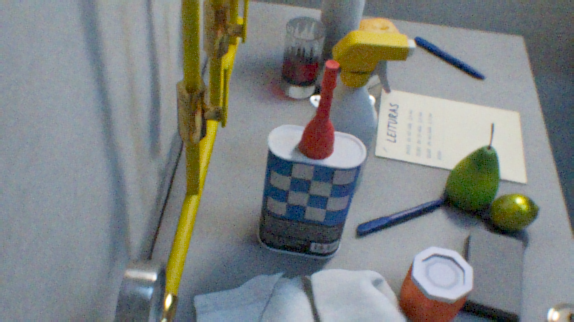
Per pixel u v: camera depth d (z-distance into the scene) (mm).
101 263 553
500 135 941
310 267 767
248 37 1059
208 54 680
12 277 363
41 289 413
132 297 425
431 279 685
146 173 687
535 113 984
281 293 709
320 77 1004
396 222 822
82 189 470
